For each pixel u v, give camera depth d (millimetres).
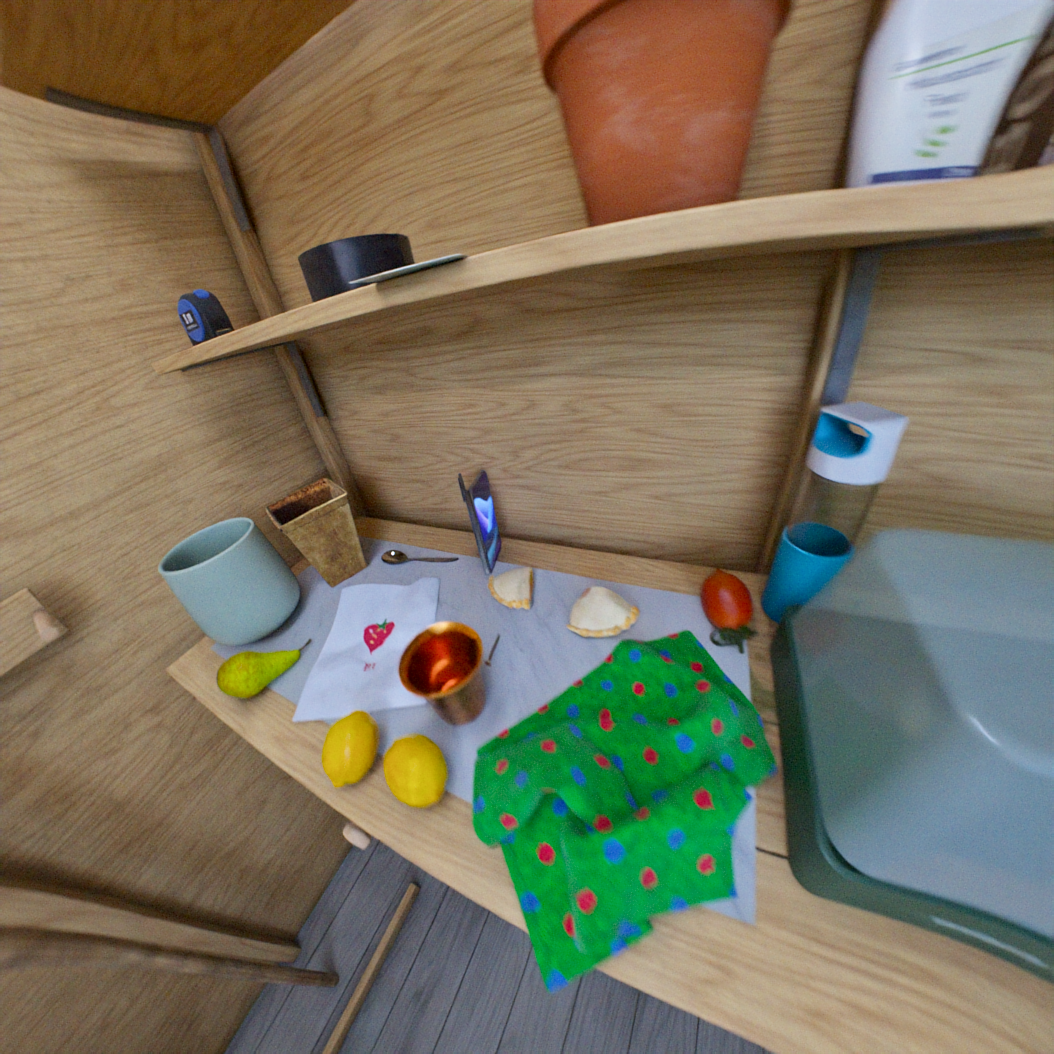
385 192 425
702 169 182
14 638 328
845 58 218
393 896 823
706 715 285
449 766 330
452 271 214
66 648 403
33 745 369
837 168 259
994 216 108
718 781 244
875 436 258
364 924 776
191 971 423
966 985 159
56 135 324
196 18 259
